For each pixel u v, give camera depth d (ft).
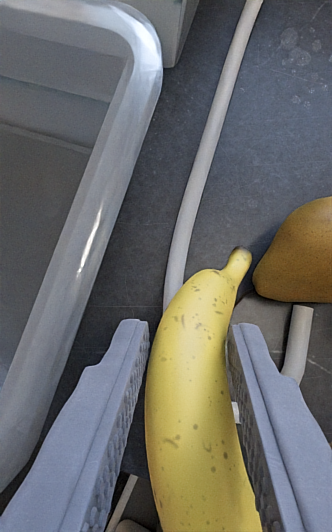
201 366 0.359
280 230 0.613
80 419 0.235
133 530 2.402
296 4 0.851
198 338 0.378
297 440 0.214
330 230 0.529
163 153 0.781
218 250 0.727
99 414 0.240
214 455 0.312
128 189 0.767
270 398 0.256
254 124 0.786
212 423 0.328
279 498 0.179
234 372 0.337
